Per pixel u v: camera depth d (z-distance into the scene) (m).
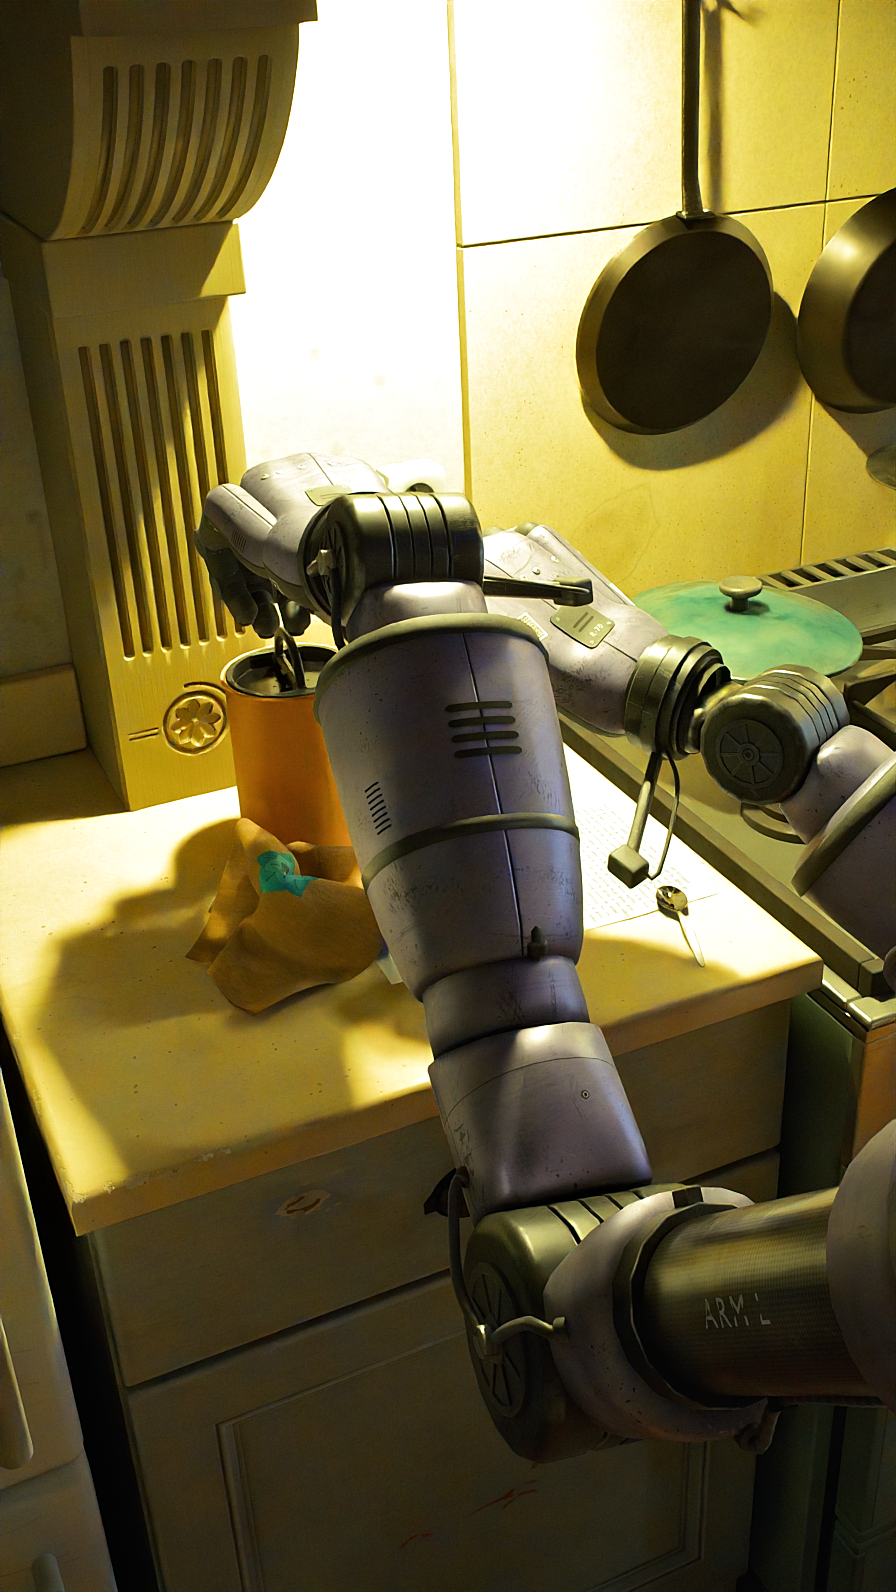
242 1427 1.218
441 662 0.875
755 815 1.485
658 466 1.739
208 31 1.006
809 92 1.622
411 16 1.442
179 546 1.385
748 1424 0.669
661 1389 0.654
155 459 1.346
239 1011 1.195
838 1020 1.243
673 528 1.783
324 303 1.523
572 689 1.126
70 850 1.418
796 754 1.057
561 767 0.892
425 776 0.855
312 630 1.643
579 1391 0.690
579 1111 0.799
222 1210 1.102
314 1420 1.249
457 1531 1.389
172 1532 1.219
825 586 1.834
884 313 1.694
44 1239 1.663
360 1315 1.205
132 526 1.364
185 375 1.327
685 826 1.440
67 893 1.354
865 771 1.053
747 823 1.492
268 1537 1.286
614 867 1.079
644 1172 0.806
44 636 1.547
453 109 1.486
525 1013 0.826
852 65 1.630
